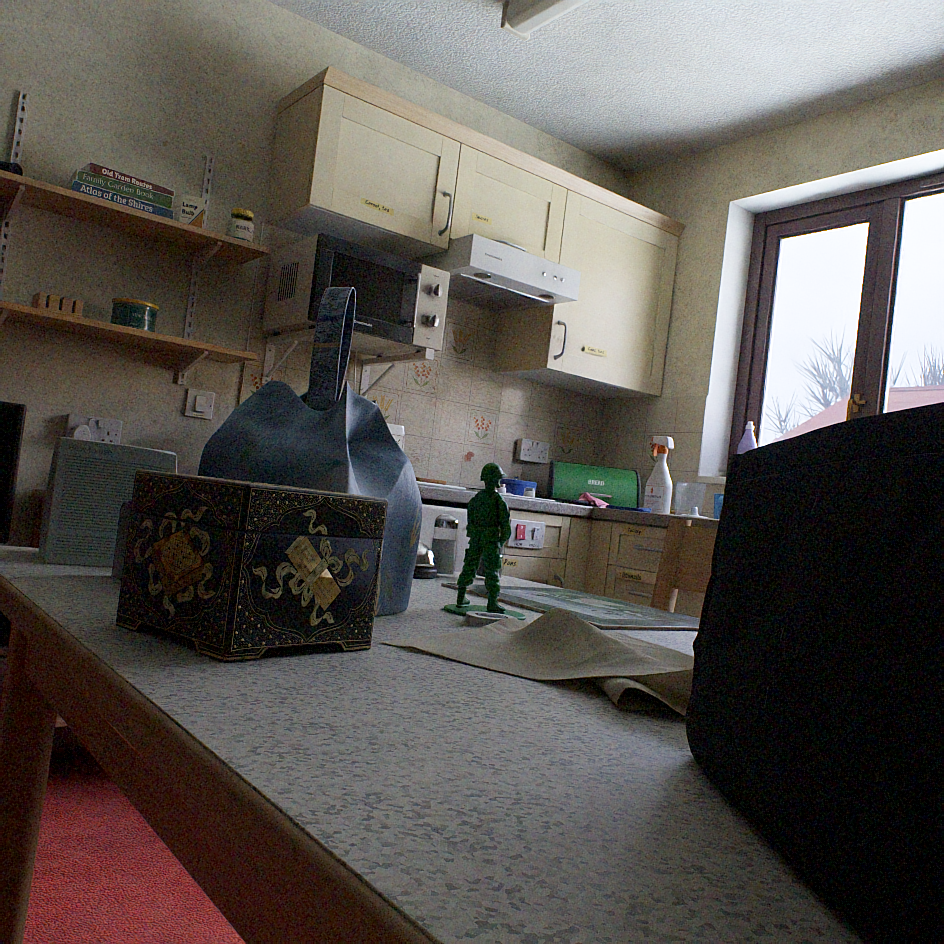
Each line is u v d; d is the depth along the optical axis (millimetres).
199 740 351
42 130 2390
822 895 262
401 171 2726
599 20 2649
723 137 3337
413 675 526
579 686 553
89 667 476
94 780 2282
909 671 236
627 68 2912
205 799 329
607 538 2846
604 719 471
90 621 576
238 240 2520
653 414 3522
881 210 3032
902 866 222
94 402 2506
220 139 2690
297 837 272
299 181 2604
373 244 2876
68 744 2495
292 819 282
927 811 221
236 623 501
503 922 228
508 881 254
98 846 1898
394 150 2707
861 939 243
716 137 3344
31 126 2374
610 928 232
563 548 2842
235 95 2712
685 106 3127
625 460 3616
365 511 578
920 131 2774
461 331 3271
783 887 273
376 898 237
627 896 253
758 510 377
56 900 1649
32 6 2361
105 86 2483
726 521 418
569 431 3633
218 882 449
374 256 2593
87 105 2456
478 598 990
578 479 3297
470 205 2883
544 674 570
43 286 2411
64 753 2460
